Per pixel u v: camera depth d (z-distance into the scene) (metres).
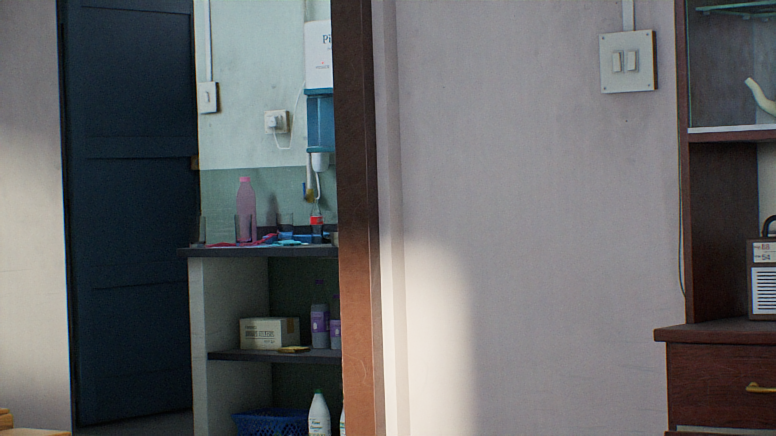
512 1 4.096
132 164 8.937
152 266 9.022
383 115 4.251
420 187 4.258
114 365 8.816
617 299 3.966
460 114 4.187
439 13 4.211
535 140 4.073
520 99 4.092
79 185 8.644
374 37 4.258
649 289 3.920
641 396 3.940
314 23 7.266
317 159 7.445
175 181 9.173
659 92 3.891
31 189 3.384
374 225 4.252
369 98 4.246
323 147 7.258
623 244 3.953
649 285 3.920
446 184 4.216
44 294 3.405
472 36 4.161
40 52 3.408
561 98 4.031
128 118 8.920
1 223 3.326
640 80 3.888
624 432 3.966
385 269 4.262
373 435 4.247
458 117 4.190
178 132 9.196
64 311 3.444
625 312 3.956
